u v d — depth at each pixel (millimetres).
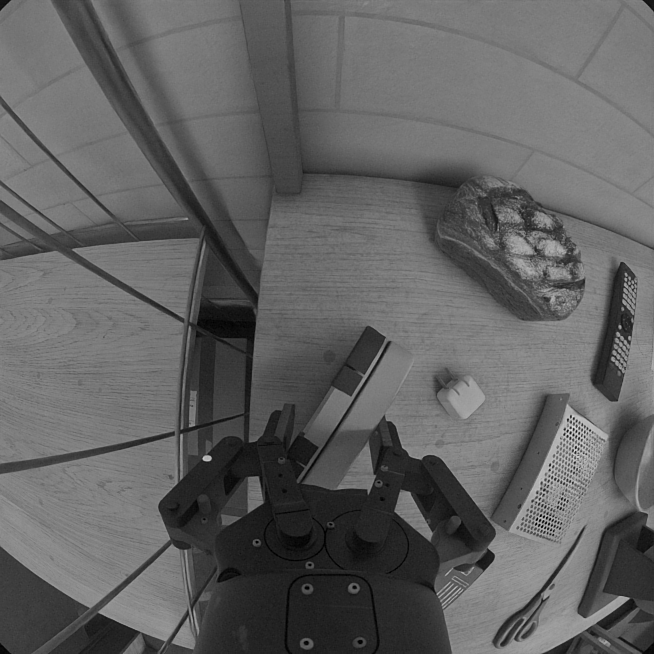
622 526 216
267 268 306
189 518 92
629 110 137
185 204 281
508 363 288
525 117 210
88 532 271
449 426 273
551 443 232
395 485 112
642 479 233
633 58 80
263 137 284
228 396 809
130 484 295
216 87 210
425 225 321
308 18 146
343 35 163
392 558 81
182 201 275
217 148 296
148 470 301
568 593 212
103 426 310
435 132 262
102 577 254
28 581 425
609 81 121
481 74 177
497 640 196
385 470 120
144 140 183
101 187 333
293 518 89
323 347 289
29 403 308
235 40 162
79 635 503
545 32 110
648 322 305
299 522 87
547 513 237
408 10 131
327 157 317
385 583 53
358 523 89
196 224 323
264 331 291
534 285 224
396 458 136
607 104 148
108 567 260
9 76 98
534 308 248
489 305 302
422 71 189
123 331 338
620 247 332
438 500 115
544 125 211
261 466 126
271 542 85
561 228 217
